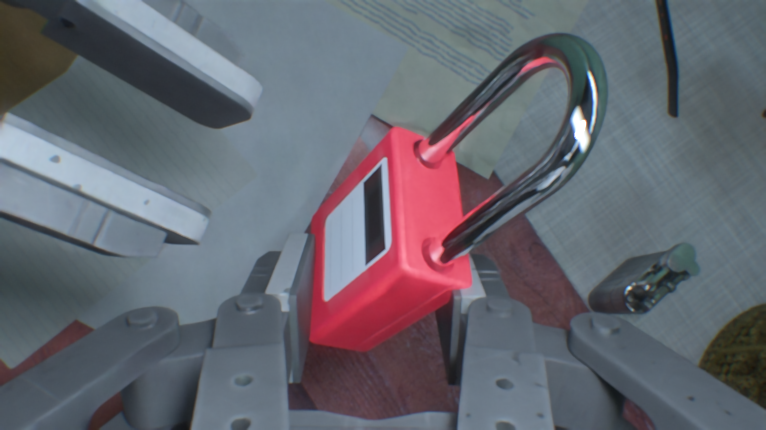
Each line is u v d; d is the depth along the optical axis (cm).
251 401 7.4
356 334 13.9
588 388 10.1
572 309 42.6
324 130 42.7
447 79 44.4
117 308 38.6
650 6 47.9
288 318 11.5
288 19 43.5
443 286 11.7
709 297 43.8
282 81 42.5
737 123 46.9
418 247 11.6
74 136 39.9
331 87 43.0
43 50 40.9
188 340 10.6
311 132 42.5
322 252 14.8
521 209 9.9
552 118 44.9
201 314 39.3
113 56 10.6
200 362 10.2
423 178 12.8
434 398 40.2
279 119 42.1
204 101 11.4
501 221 10.2
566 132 9.0
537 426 7.1
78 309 38.3
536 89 45.2
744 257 44.8
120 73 11.3
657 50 47.2
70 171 9.0
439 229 12.2
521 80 11.0
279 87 42.5
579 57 9.3
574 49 9.4
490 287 12.8
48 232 9.8
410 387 40.2
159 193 9.9
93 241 9.6
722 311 43.7
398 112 43.5
